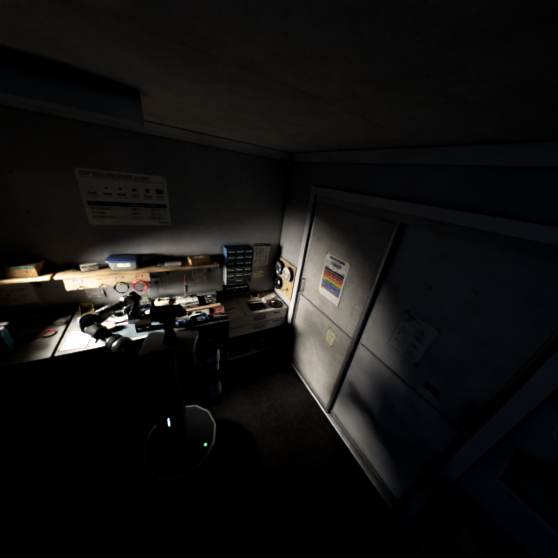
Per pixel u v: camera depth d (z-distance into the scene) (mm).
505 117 610
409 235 1311
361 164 1485
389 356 1529
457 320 1140
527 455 920
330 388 2113
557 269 830
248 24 385
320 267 2039
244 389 2334
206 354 1300
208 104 908
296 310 2509
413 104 613
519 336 942
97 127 1464
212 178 1951
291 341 2710
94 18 433
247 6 343
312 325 2263
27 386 1475
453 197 1047
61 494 1450
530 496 796
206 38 445
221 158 1913
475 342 1082
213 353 1311
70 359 1524
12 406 1708
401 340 1432
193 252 2175
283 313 2631
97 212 1668
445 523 1043
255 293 2771
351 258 1689
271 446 1875
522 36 323
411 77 477
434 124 749
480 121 664
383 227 1417
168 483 1412
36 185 1449
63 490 1468
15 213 1461
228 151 1914
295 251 2351
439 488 1247
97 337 1232
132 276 1807
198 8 364
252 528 1425
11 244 1520
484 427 1027
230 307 2434
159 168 1730
